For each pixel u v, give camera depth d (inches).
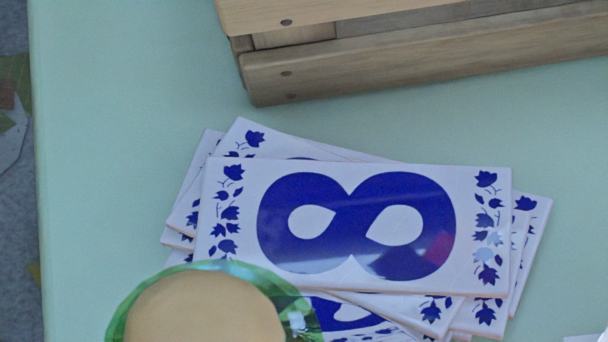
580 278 20.03
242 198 19.24
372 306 18.70
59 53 22.20
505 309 18.77
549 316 19.83
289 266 18.78
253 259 18.86
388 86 21.17
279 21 18.35
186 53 22.03
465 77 21.48
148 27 22.27
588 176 20.66
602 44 20.74
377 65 20.30
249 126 19.94
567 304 19.88
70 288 20.55
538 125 21.06
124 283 20.52
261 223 19.07
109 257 20.71
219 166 19.47
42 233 21.11
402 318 18.60
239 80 21.76
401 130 21.20
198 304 6.83
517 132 21.04
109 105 21.75
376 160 20.29
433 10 21.66
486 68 21.02
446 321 18.53
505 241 18.70
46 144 21.55
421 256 18.70
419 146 21.07
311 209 19.10
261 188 19.28
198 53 22.01
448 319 18.54
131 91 21.82
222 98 21.65
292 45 19.90
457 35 19.74
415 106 21.34
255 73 19.94
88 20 22.41
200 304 6.83
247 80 20.22
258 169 19.41
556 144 20.91
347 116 21.36
